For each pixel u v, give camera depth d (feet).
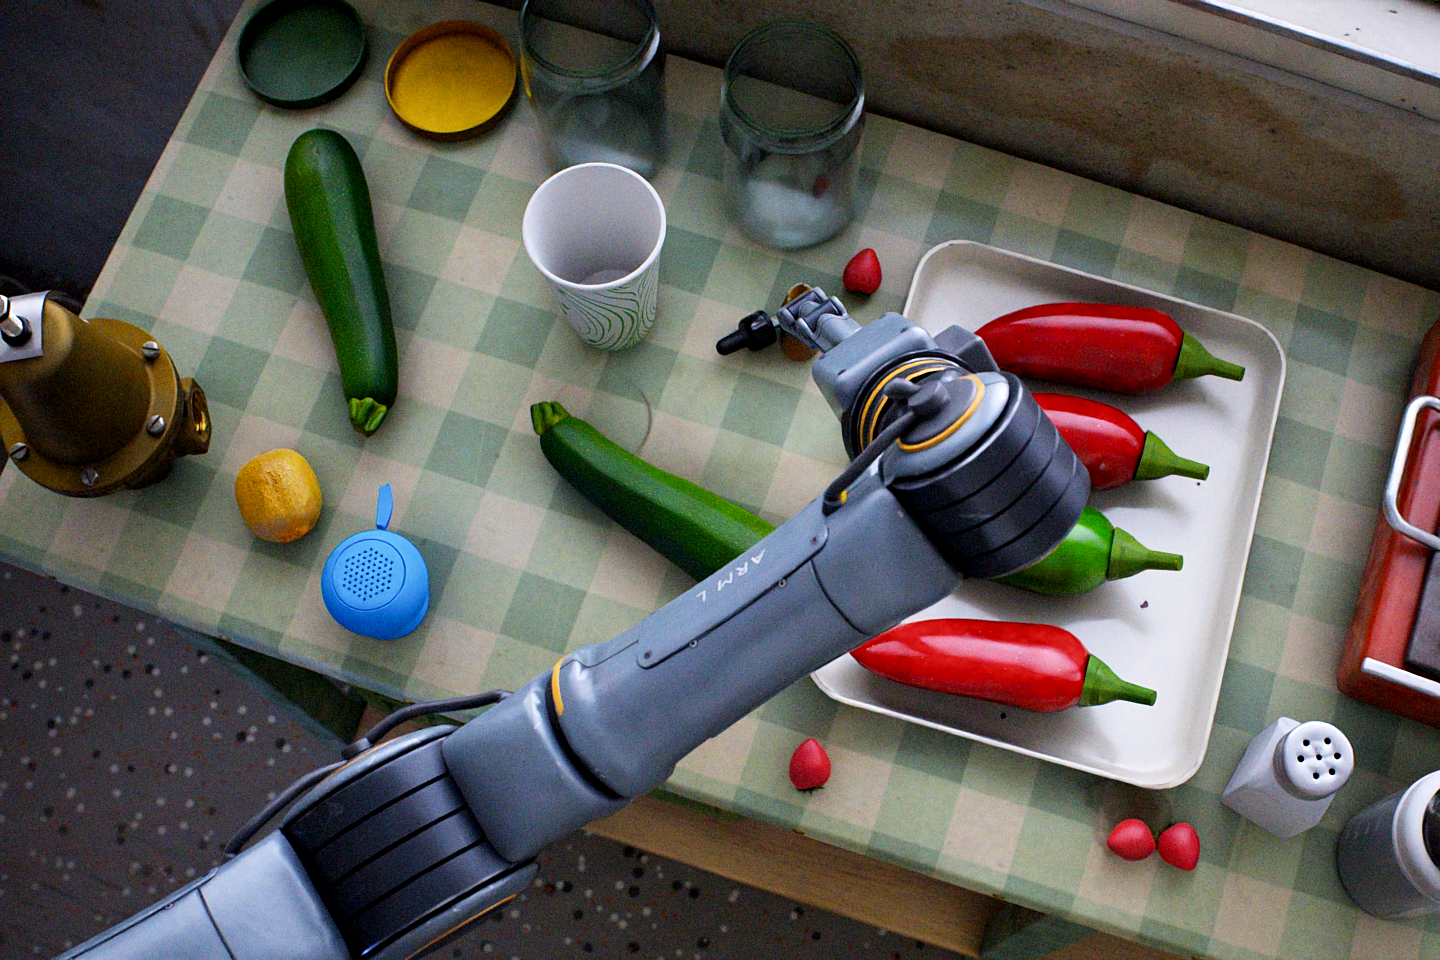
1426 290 3.413
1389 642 2.921
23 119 4.946
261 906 2.227
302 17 3.469
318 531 3.132
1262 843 3.047
